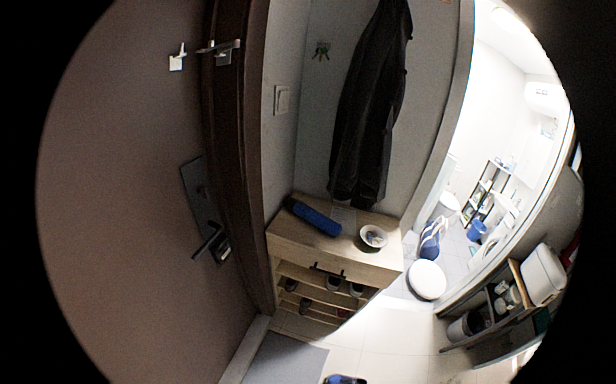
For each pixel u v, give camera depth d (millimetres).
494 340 613
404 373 668
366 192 560
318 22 407
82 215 107
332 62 480
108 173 151
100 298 120
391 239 596
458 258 1555
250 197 434
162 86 200
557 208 278
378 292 610
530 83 569
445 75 370
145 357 181
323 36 434
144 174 225
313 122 620
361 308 727
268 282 763
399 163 593
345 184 570
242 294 757
